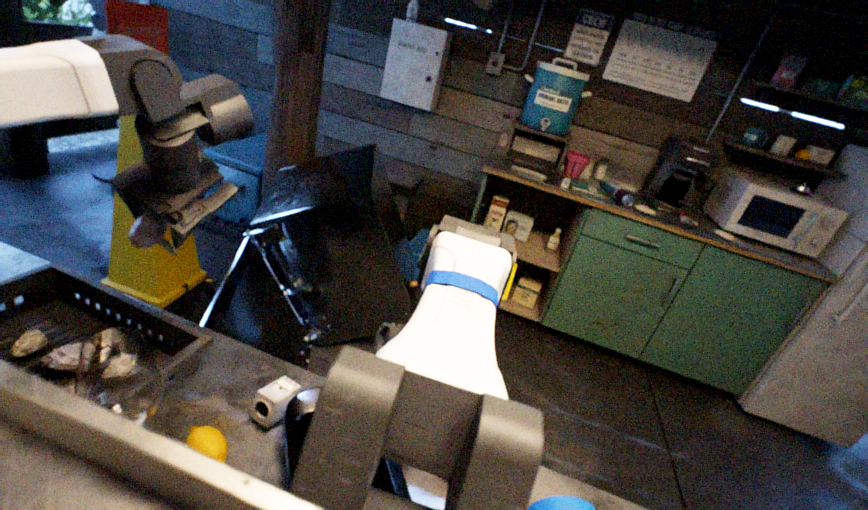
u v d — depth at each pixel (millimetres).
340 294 1852
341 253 1729
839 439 2218
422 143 2862
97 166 3040
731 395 2472
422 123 2809
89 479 103
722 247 2037
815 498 1929
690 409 2272
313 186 1764
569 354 2453
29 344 649
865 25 2040
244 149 2660
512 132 2381
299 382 742
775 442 2201
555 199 2747
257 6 2800
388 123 2871
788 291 2052
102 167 3024
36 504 96
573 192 2136
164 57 408
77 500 99
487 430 163
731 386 2319
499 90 2602
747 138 2239
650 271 2197
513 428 165
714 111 2340
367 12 2631
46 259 2105
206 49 3019
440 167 2893
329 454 163
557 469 1737
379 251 1736
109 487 102
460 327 226
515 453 160
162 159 465
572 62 2277
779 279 2042
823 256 2110
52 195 2621
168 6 2970
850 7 2029
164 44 1611
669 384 2424
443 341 211
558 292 2382
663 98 2382
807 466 2101
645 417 2134
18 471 101
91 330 725
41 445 107
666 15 2232
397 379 173
